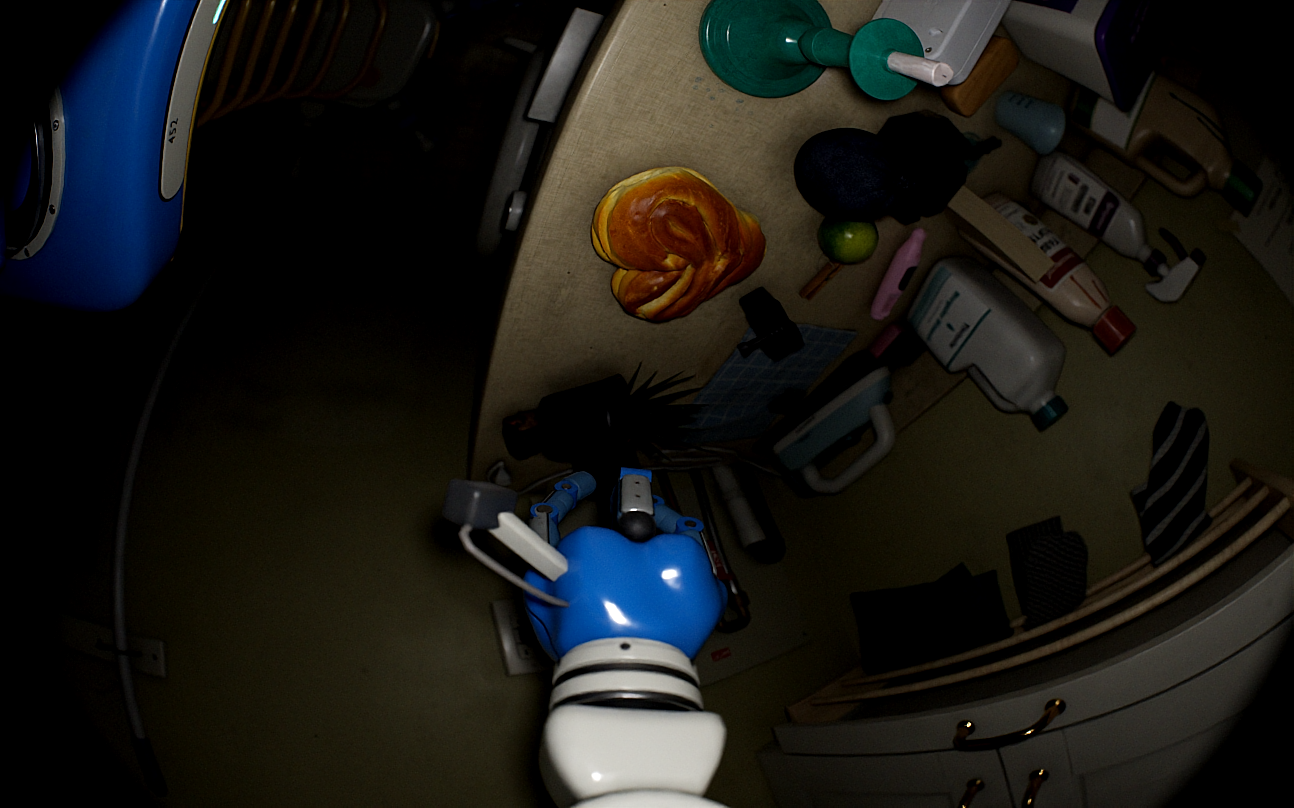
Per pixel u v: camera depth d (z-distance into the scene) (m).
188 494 0.359
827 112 0.250
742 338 0.469
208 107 0.194
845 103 0.244
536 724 0.403
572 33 0.253
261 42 0.190
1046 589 0.302
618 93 0.213
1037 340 0.337
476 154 0.914
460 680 0.409
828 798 0.321
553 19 0.649
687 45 0.191
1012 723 0.183
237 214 0.508
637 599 0.153
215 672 0.232
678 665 0.132
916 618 0.453
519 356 0.394
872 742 0.300
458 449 0.659
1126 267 0.302
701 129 0.249
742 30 0.175
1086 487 0.364
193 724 0.154
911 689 0.327
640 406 0.441
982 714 0.213
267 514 0.424
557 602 0.147
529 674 0.454
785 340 0.421
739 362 0.506
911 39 0.113
